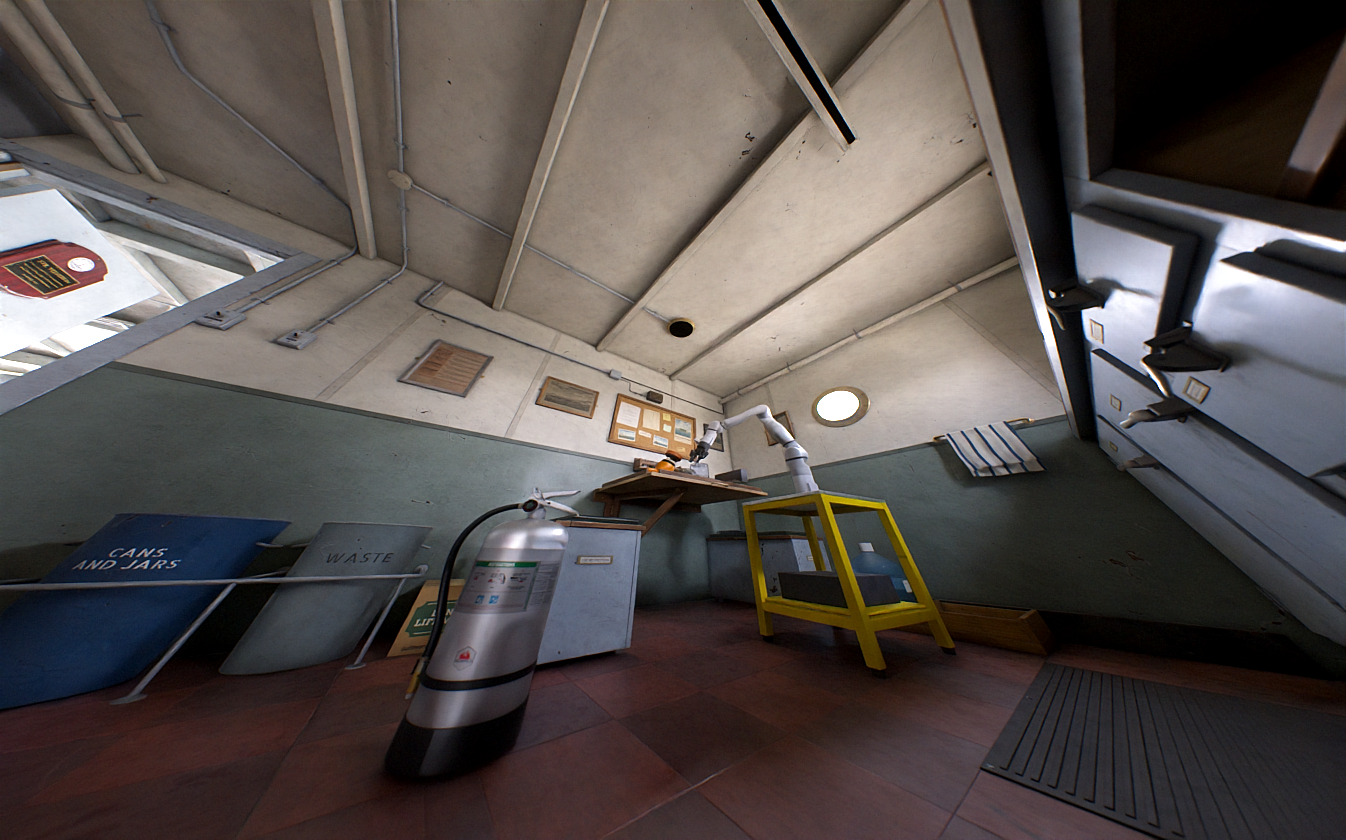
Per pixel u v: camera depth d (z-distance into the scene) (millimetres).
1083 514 1121
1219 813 340
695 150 1260
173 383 1031
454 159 1298
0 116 1076
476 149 1265
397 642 830
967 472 1431
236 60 1040
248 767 400
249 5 934
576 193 1417
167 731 475
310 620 762
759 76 1062
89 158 1218
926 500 1505
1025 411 1369
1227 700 609
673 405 2676
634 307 2013
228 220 1393
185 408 1017
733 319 2176
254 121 1189
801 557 1557
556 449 1756
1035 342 1451
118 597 634
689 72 1055
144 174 1297
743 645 945
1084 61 258
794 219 1517
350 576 809
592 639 813
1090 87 272
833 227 1552
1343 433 292
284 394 1181
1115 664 818
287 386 1202
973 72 300
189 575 707
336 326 1422
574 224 1552
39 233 1218
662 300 2018
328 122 1190
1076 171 345
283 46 1010
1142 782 385
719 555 1921
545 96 1115
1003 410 1430
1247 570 809
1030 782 385
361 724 500
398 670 721
